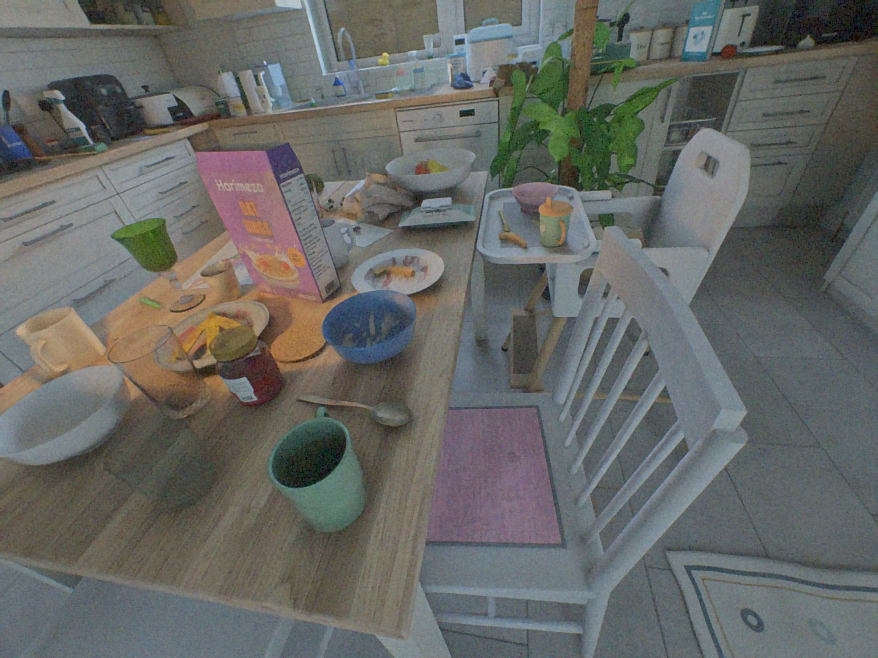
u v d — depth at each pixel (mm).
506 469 715
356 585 339
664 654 807
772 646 791
